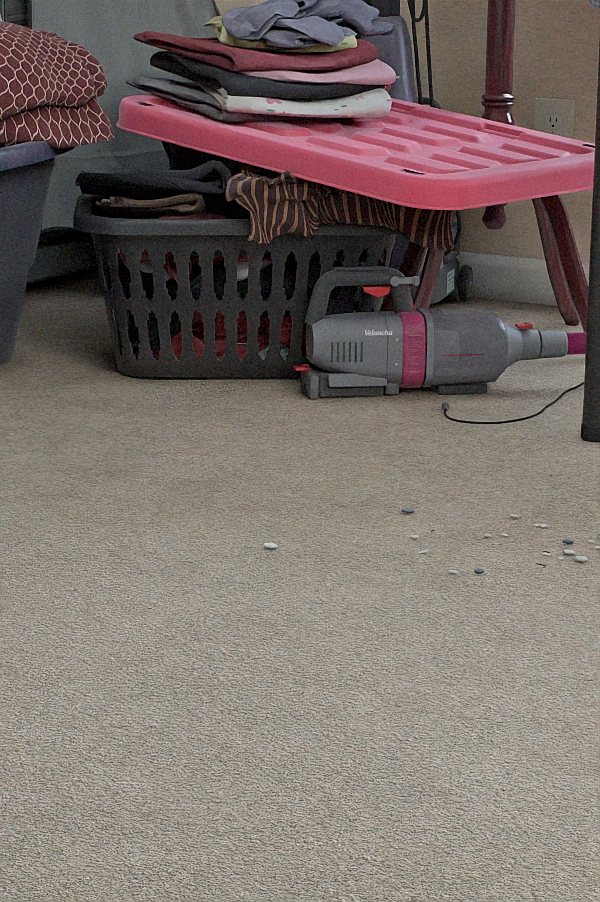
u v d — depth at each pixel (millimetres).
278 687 2085
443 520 2670
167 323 3410
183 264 3373
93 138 3376
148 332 3418
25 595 2356
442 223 3332
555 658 2176
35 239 3490
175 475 2868
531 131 3540
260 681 2101
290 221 3296
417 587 2401
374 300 3442
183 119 3455
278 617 2293
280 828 1763
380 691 2078
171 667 2137
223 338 3503
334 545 2558
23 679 2098
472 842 1741
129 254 3364
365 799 1823
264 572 2449
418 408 3277
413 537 2579
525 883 1668
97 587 2387
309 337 3341
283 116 3481
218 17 3741
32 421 3162
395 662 2159
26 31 3313
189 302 3399
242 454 2984
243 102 3409
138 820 1775
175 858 1704
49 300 4151
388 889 1655
